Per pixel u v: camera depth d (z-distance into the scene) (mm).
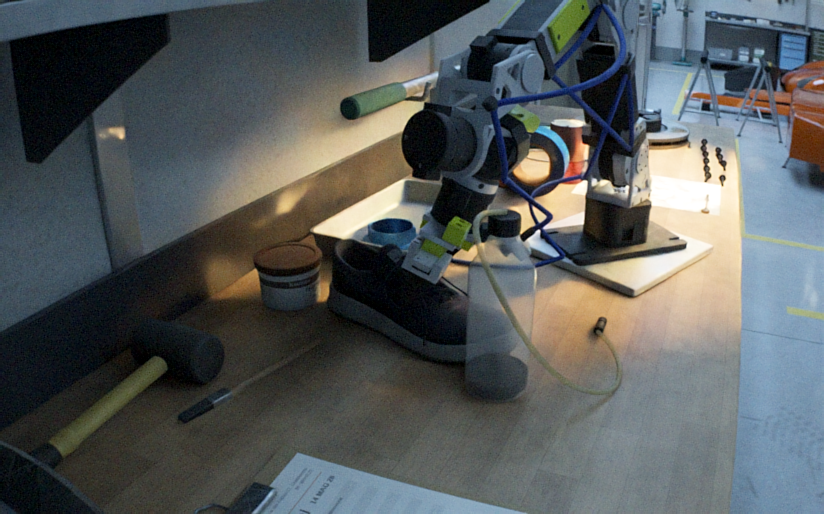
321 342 784
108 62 502
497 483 556
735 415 621
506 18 721
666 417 628
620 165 911
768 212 3762
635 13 801
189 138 845
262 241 984
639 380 691
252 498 527
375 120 1293
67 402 662
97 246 734
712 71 10093
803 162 4892
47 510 230
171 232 844
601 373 708
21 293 643
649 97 7433
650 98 7371
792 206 3869
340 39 1129
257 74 946
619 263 944
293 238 1057
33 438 600
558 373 712
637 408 645
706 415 625
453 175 674
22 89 571
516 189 774
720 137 1758
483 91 642
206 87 855
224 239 903
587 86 622
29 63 553
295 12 999
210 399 662
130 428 626
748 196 4047
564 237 1013
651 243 986
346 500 536
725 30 10539
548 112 2031
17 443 591
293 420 644
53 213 668
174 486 551
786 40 9922
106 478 555
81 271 717
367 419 646
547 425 628
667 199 1249
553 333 792
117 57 495
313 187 1085
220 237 895
